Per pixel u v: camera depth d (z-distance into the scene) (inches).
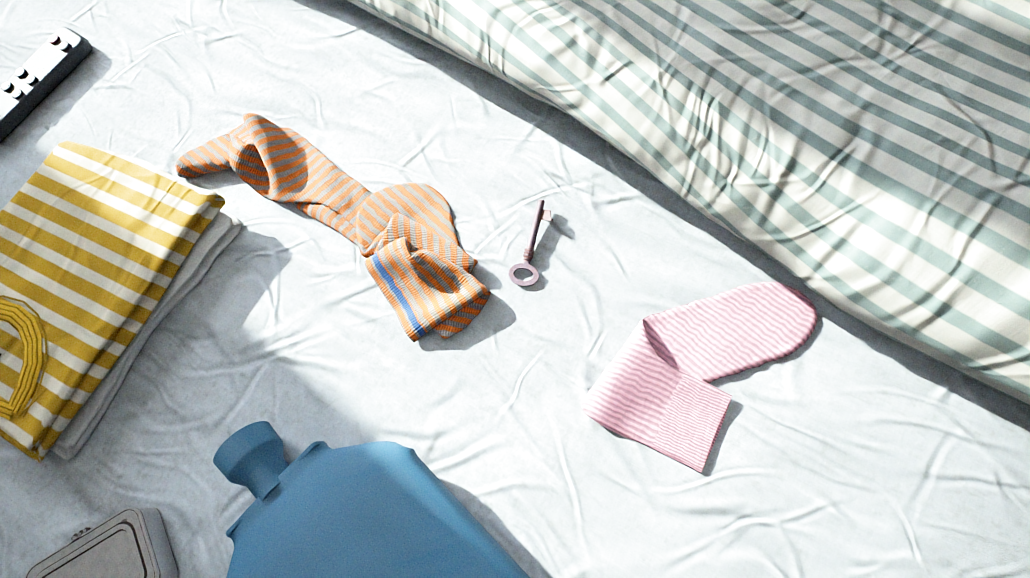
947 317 15.56
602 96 17.56
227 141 23.81
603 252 20.24
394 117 23.38
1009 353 15.13
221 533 19.05
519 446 18.59
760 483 17.16
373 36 24.87
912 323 16.01
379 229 21.44
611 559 17.14
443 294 20.12
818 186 16.87
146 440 20.49
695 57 18.74
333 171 22.40
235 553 17.30
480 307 20.13
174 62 26.21
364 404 19.78
